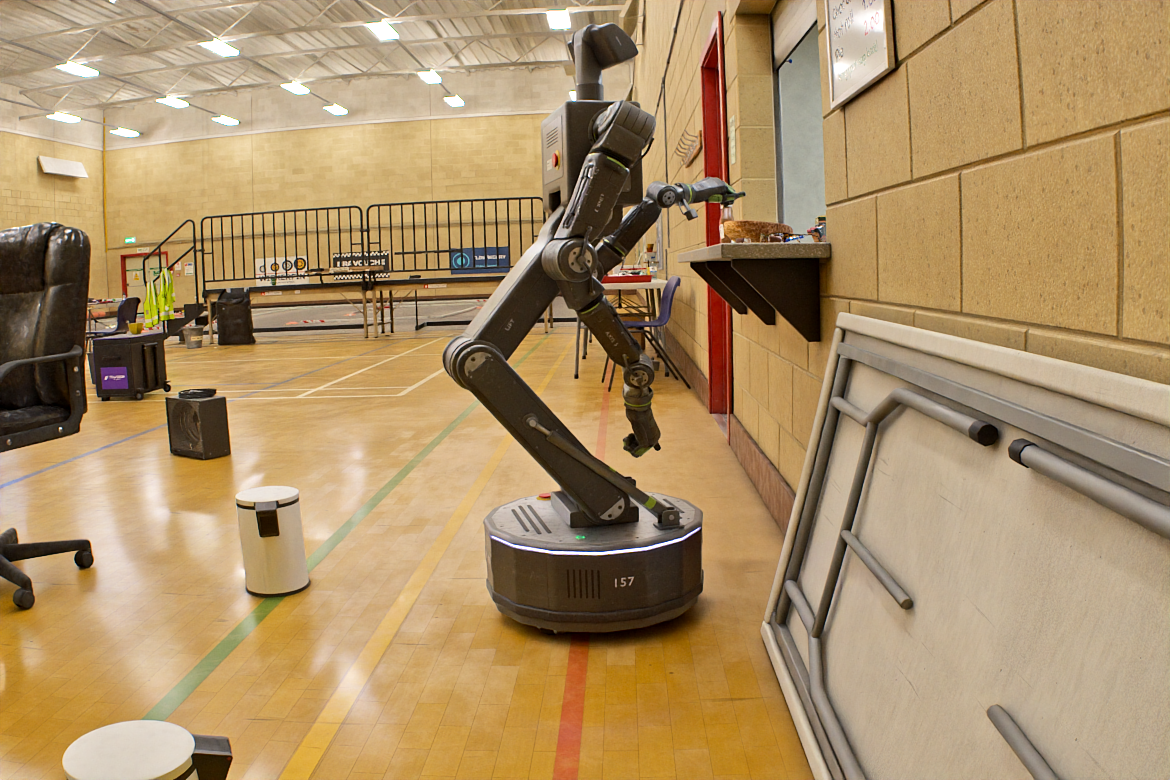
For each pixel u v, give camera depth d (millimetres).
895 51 1475
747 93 3523
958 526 1082
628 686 1739
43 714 1528
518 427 1929
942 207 1315
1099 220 840
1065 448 816
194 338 11223
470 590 2315
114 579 2350
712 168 4821
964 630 993
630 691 1717
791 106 4914
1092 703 693
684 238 6847
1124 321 804
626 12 12530
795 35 3045
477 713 1633
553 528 2034
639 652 1904
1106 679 682
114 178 27325
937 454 1204
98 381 6182
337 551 2653
